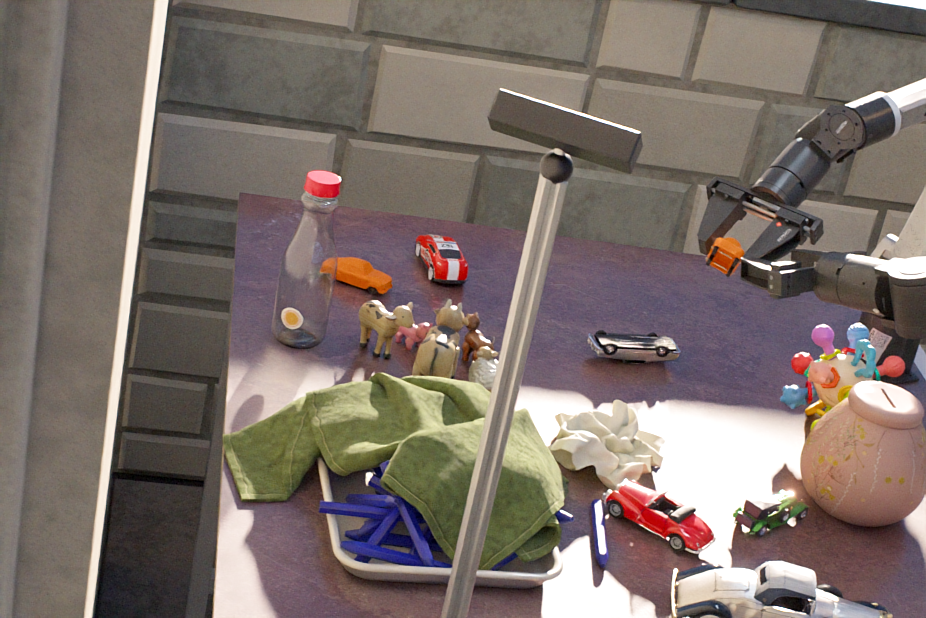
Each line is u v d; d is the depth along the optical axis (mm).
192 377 3379
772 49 3175
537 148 3220
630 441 2102
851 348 2247
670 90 3202
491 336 2327
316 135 3172
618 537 1952
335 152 3196
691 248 3344
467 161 3217
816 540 2023
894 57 3205
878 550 2029
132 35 829
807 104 3244
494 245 2588
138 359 3339
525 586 1824
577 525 1959
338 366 2180
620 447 2089
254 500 1882
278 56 3090
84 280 885
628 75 3183
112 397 1096
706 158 3261
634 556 1925
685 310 2510
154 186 3184
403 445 1823
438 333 2154
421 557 1800
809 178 2120
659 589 1877
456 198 3248
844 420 2041
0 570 827
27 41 712
